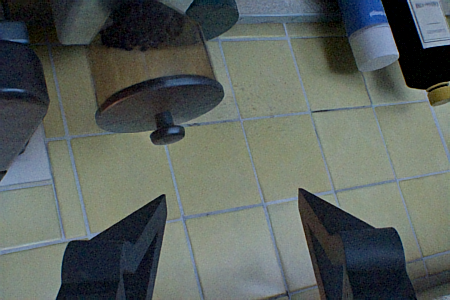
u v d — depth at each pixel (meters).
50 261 0.661
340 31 0.953
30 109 0.386
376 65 0.882
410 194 0.914
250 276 0.759
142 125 0.596
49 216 0.675
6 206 0.659
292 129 0.856
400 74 0.981
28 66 0.376
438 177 0.949
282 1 0.894
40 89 0.381
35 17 0.718
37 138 0.693
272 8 0.882
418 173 0.934
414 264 0.877
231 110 0.821
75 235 0.681
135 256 0.235
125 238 0.240
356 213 0.860
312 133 0.869
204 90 0.553
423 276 0.878
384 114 0.940
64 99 0.724
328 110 0.897
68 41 0.632
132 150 0.741
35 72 0.382
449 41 0.886
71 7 0.581
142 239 0.246
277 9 0.886
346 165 0.878
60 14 0.613
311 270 0.799
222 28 0.756
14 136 0.425
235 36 0.862
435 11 0.894
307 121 0.872
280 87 0.869
